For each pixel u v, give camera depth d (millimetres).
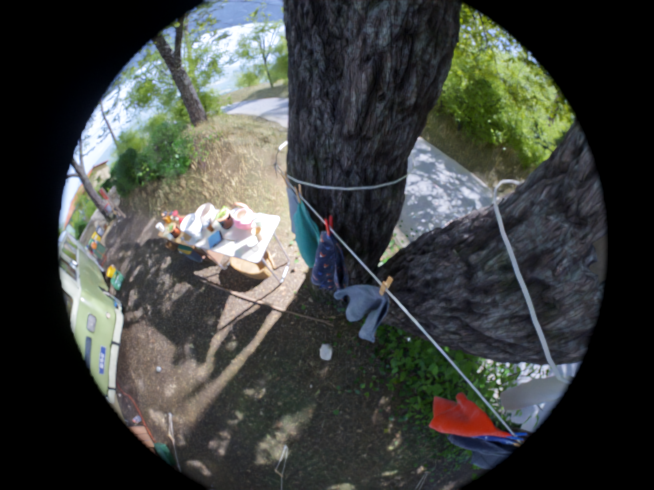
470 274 325
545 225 128
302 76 441
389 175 599
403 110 364
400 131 424
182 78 2014
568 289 77
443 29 120
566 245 88
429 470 471
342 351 1435
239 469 522
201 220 1306
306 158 597
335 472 648
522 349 166
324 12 235
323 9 222
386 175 590
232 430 866
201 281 1831
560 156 76
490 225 288
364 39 209
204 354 1331
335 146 528
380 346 1442
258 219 1289
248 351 1411
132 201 3034
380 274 1053
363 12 137
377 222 728
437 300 433
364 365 1349
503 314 220
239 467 544
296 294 1763
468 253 342
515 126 2326
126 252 2122
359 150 502
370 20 151
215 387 1136
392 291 740
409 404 1014
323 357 1350
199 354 1319
